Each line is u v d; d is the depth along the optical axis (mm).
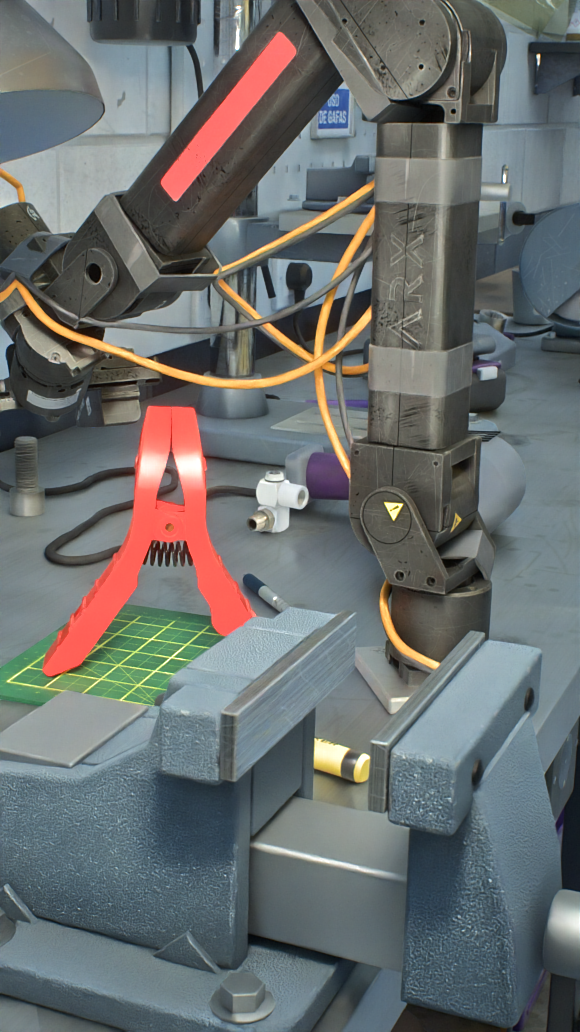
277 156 919
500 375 1739
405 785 515
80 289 952
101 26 1477
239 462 1484
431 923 550
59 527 1249
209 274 963
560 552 1208
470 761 521
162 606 1061
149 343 1681
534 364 2077
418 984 558
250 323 939
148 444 897
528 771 583
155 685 909
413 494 872
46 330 992
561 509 1337
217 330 946
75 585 1102
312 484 1302
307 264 1998
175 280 943
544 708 896
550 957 560
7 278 974
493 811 540
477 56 819
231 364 1539
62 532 1235
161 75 1759
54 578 1117
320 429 1488
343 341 930
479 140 852
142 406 1742
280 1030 557
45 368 1003
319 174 1450
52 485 1382
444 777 508
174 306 1726
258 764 586
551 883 592
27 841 616
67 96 786
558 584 1128
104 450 1522
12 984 594
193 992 576
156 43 1490
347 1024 587
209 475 1431
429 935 551
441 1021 1738
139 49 1702
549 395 1859
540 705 900
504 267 3320
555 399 1834
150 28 1462
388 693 885
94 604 908
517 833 560
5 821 619
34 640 990
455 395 874
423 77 801
